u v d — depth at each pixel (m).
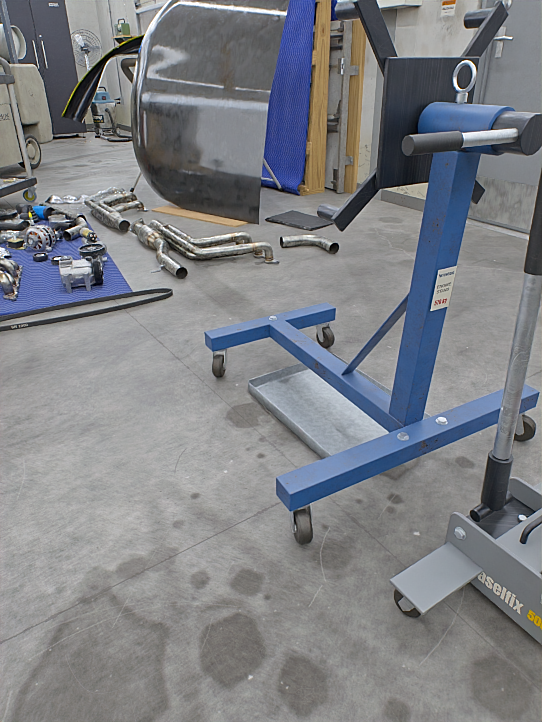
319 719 0.828
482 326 2.061
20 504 1.245
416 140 0.719
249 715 0.834
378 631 0.955
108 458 1.388
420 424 1.252
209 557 1.104
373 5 0.858
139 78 3.662
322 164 4.173
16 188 3.803
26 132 5.472
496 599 0.956
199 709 0.842
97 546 1.133
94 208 3.560
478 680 0.877
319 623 0.970
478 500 1.239
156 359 1.858
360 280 2.519
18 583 1.053
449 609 0.992
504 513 1.042
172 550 1.121
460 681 0.876
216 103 3.321
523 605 0.905
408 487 1.280
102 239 3.176
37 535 1.161
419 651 0.922
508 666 0.897
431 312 1.092
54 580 1.059
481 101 3.170
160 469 1.348
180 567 1.083
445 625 0.964
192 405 1.602
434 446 1.236
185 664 0.906
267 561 1.093
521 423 1.393
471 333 2.009
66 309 2.255
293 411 1.563
